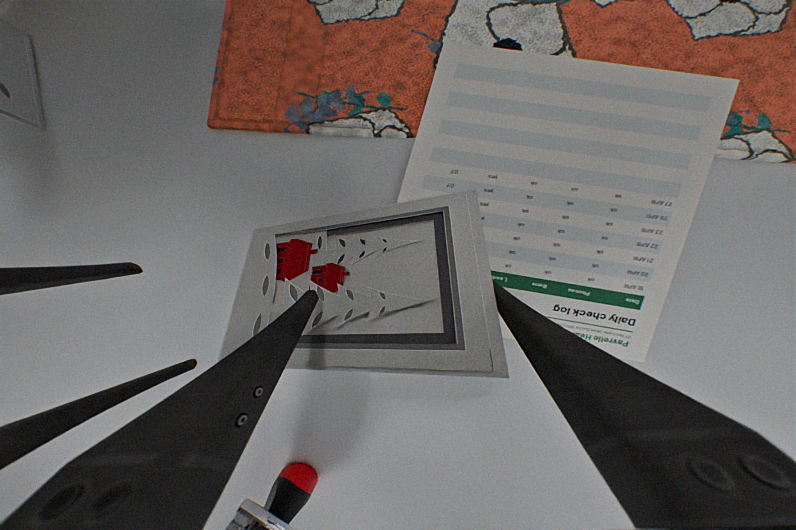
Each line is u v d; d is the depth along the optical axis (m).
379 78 0.177
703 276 0.171
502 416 0.176
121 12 0.189
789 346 0.168
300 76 0.179
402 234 0.113
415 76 0.175
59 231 0.191
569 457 0.174
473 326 0.085
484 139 0.172
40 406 0.191
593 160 0.169
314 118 0.178
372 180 0.181
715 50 0.167
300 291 0.115
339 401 0.181
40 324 0.191
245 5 0.181
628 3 0.170
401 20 0.176
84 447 0.189
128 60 0.189
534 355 0.066
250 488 0.184
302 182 0.183
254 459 0.184
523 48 0.172
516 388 0.176
